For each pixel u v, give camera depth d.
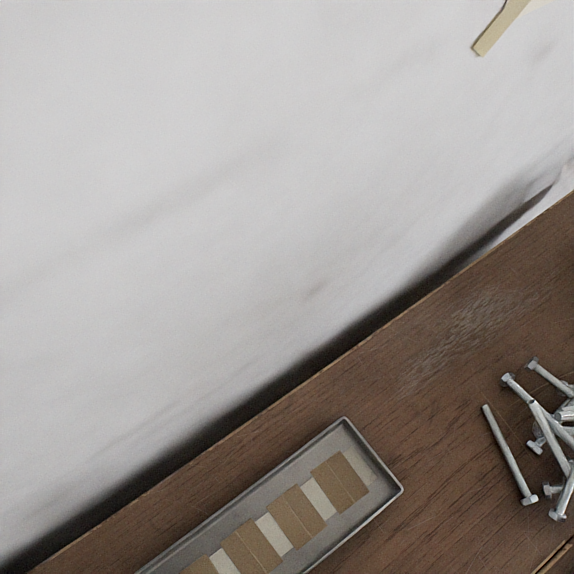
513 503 0.406
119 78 0.128
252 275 0.267
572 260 0.509
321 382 0.447
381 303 0.493
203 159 0.172
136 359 0.259
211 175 0.182
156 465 0.445
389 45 0.186
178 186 0.175
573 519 0.401
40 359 0.204
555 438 0.399
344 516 0.396
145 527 0.391
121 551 0.383
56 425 0.260
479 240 0.551
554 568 0.385
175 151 0.161
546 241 0.518
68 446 0.291
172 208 0.182
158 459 0.434
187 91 0.145
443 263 0.527
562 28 0.265
